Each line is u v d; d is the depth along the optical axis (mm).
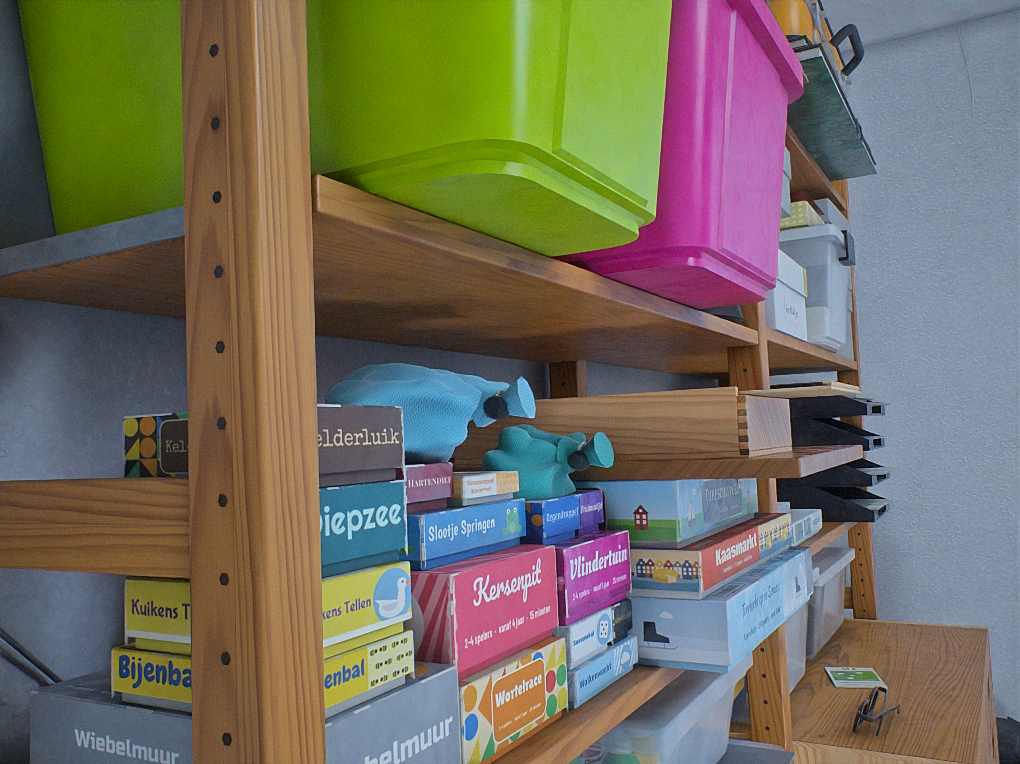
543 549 614
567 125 430
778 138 832
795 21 1174
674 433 759
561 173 446
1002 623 2012
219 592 361
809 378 2242
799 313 1340
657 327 883
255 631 350
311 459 377
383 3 414
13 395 591
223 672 358
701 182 644
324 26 432
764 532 894
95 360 646
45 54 537
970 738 1114
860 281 2191
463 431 569
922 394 2112
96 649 631
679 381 1821
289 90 381
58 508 426
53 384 616
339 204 408
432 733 473
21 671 583
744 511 912
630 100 500
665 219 644
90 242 468
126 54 502
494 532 599
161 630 435
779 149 837
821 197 1768
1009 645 2003
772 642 1091
